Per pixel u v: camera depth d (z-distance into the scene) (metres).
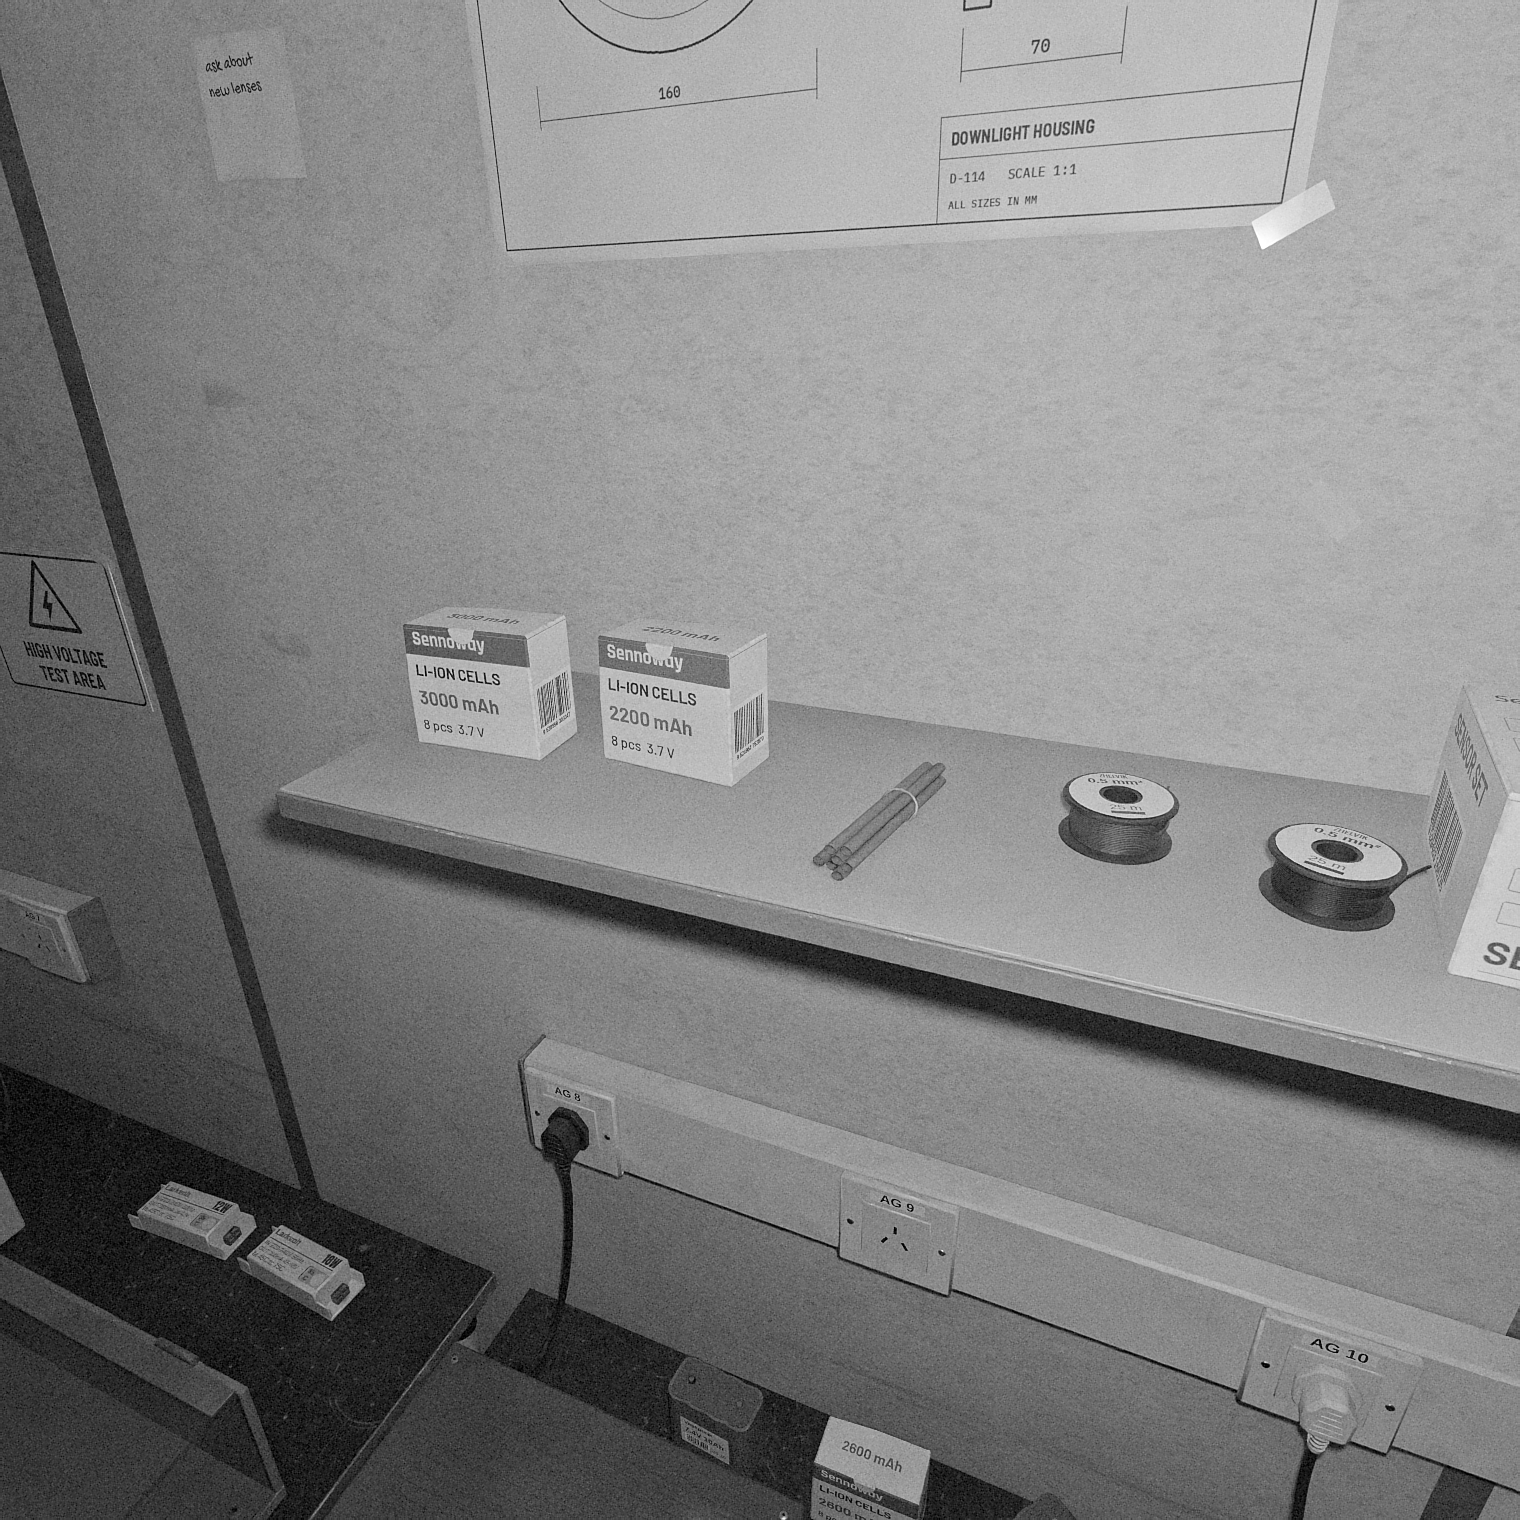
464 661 0.536
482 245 0.580
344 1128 1.047
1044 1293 0.687
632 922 0.754
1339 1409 0.585
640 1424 0.836
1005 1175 0.704
